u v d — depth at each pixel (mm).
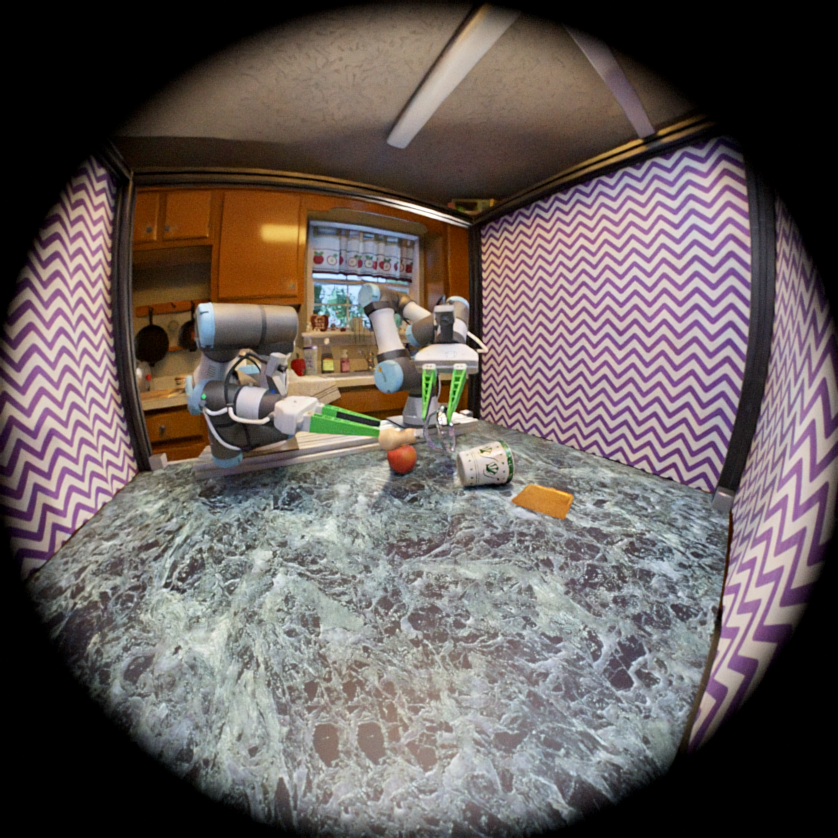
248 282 1209
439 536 366
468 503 454
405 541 356
